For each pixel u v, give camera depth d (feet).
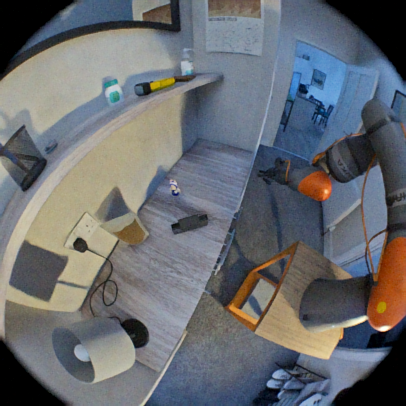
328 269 1.396
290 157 7.178
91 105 0.869
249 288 3.329
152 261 1.742
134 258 1.759
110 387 0.335
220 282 3.895
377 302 0.248
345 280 0.850
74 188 1.056
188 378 2.110
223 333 3.012
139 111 0.869
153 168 2.230
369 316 0.264
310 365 1.421
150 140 1.897
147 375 0.780
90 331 0.531
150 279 1.608
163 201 2.275
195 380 2.064
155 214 2.143
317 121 12.003
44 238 0.796
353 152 0.771
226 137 3.041
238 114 2.474
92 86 0.760
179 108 2.192
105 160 1.321
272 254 4.274
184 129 2.652
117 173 1.561
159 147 2.163
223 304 3.518
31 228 0.646
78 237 1.201
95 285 1.499
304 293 1.266
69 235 1.089
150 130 1.806
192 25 1.146
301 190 1.689
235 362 2.409
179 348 2.754
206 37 1.327
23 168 0.372
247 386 1.761
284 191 5.745
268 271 3.972
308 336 0.938
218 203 2.225
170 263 1.730
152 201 2.282
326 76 7.126
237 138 2.940
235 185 2.424
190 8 0.778
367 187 2.390
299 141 8.392
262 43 1.128
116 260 1.732
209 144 3.150
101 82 0.815
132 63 0.959
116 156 1.448
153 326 1.270
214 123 2.871
